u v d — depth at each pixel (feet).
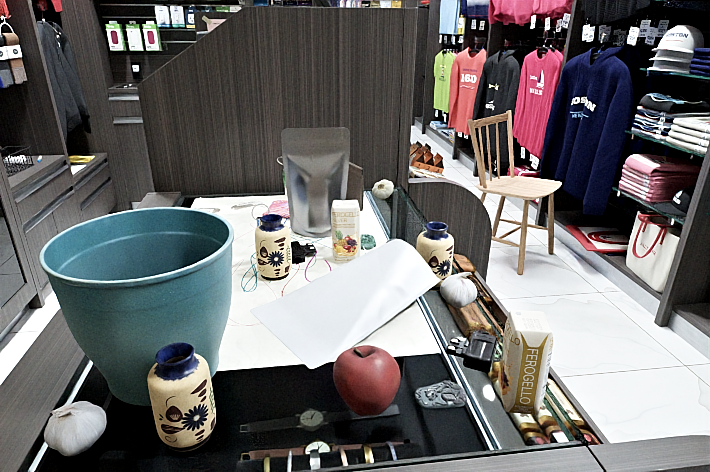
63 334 2.057
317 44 3.479
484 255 4.384
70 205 9.277
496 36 13.328
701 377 6.561
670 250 7.529
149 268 1.935
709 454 1.504
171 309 1.464
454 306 2.239
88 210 10.091
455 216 4.186
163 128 3.574
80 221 9.681
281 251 2.413
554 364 6.795
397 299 2.138
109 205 11.277
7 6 8.078
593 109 8.813
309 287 2.279
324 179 2.869
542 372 1.560
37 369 1.851
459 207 4.156
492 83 12.835
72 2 10.000
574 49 9.712
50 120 8.875
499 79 12.514
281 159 3.783
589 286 8.797
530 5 11.241
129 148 11.324
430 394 1.709
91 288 1.370
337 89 3.625
